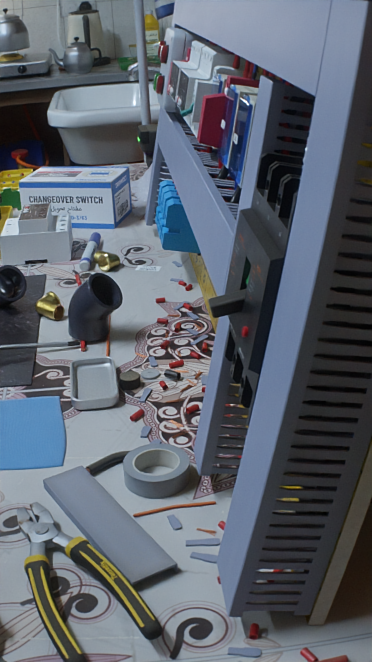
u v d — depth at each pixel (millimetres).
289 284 449
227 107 710
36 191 1357
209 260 704
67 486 677
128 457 697
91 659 505
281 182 483
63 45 3051
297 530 480
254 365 495
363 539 599
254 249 507
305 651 491
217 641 514
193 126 922
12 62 2693
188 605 549
